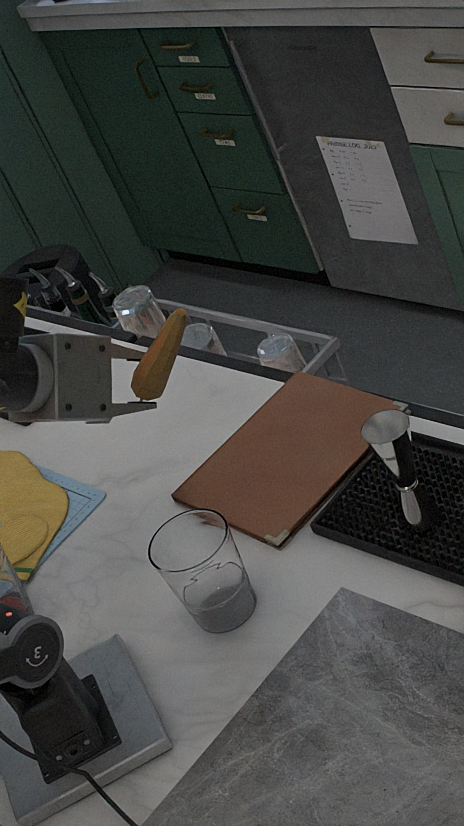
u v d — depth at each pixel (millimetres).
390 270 3207
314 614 1159
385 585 1154
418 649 1082
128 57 3250
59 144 3572
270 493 1291
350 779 1005
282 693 1101
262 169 3218
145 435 1465
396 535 1189
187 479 1358
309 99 2951
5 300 984
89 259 3740
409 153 2858
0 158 3442
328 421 1344
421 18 2487
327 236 3281
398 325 3260
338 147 3003
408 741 1013
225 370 1505
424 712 1029
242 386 1468
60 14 3255
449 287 3099
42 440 1535
